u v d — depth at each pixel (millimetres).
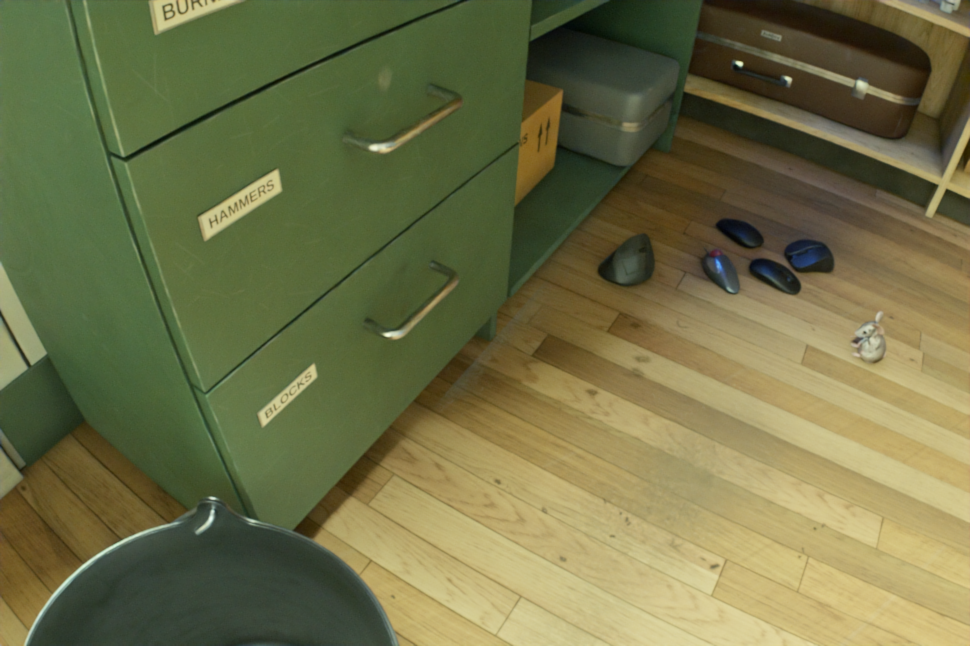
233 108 398
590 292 1143
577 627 712
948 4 1206
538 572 760
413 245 672
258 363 525
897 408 979
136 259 403
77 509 761
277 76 419
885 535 805
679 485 861
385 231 616
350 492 826
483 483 850
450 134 647
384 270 642
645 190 1404
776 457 901
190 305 433
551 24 748
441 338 824
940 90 1595
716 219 1341
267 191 455
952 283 1243
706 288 1172
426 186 648
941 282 1242
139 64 323
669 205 1367
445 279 768
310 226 516
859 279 1226
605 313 1107
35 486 775
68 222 443
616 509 831
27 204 482
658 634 707
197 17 341
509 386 975
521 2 658
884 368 1045
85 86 317
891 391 1006
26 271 601
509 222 867
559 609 726
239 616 626
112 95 316
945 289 1225
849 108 1480
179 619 589
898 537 802
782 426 944
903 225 1393
